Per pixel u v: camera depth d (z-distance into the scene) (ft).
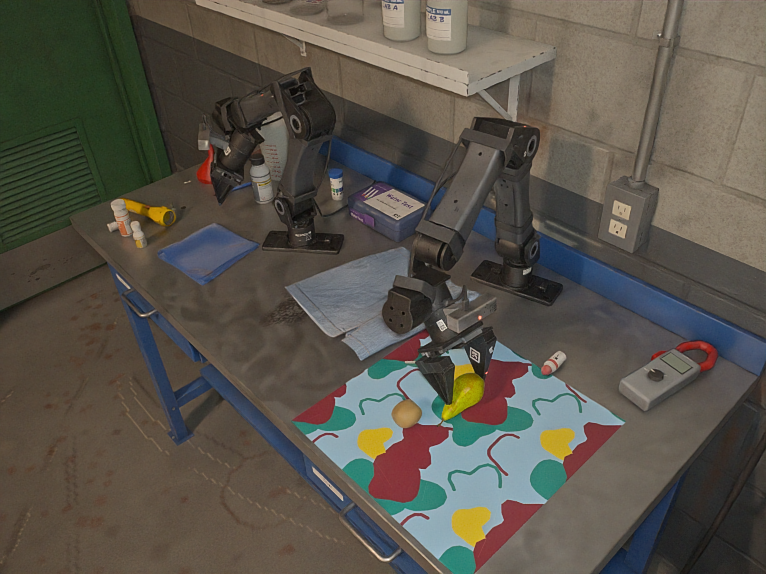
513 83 4.333
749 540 4.599
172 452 7.318
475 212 3.501
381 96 5.431
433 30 3.855
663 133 3.711
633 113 3.795
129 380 8.235
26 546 6.470
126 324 9.094
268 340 4.342
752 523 4.509
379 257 5.003
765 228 3.514
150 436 7.512
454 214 3.458
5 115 8.298
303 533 6.463
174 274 4.971
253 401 4.030
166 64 8.322
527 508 3.271
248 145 5.061
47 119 8.671
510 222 4.156
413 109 5.208
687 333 4.137
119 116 9.325
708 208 3.711
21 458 7.338
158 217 5.436
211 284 4.851
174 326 4.657
